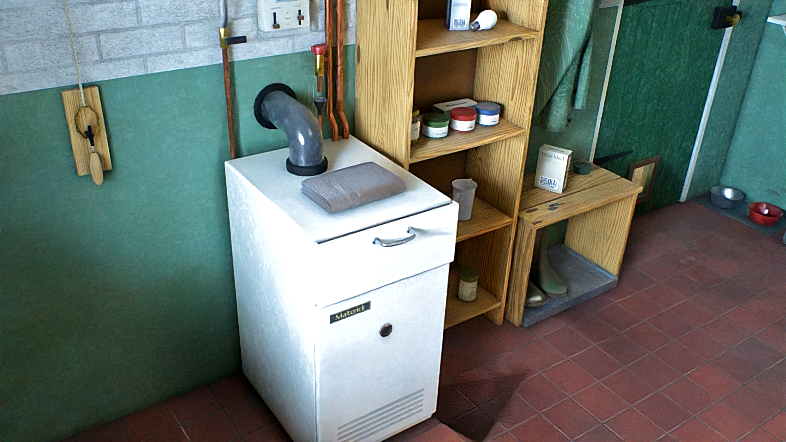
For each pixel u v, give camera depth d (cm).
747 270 335.2
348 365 202.8
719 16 335.2
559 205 279.3
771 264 340.7
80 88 183.3
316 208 192.0
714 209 387.4
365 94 231.2
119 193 204.9
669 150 366.3
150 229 215.5
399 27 206.3
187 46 197.7
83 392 226.8
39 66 178.4
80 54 182.7
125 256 214.6
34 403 218.5
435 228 196.5
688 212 384.2
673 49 330.5
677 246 352.2
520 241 275.2
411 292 204.8
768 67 369.0
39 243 197.9
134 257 216.5
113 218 207.2
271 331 219.8
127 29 186.7
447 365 268.4
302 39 217.1
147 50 192.0
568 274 319.7
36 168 188.7
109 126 194.9
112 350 226.2
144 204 210.8
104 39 184.5
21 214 191.6
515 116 251.0
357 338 200.1
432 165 270.9
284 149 225.2
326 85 226.4
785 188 377.9
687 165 383.2
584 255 330.8
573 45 260.7
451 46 213.2
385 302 200.3
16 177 186.8
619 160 344.4
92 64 185.4
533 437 238.4
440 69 252.7
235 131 217.6
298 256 186.9
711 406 254.5
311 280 184.1
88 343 220.2
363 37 223.5
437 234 198.0
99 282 213.4
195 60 200.8
